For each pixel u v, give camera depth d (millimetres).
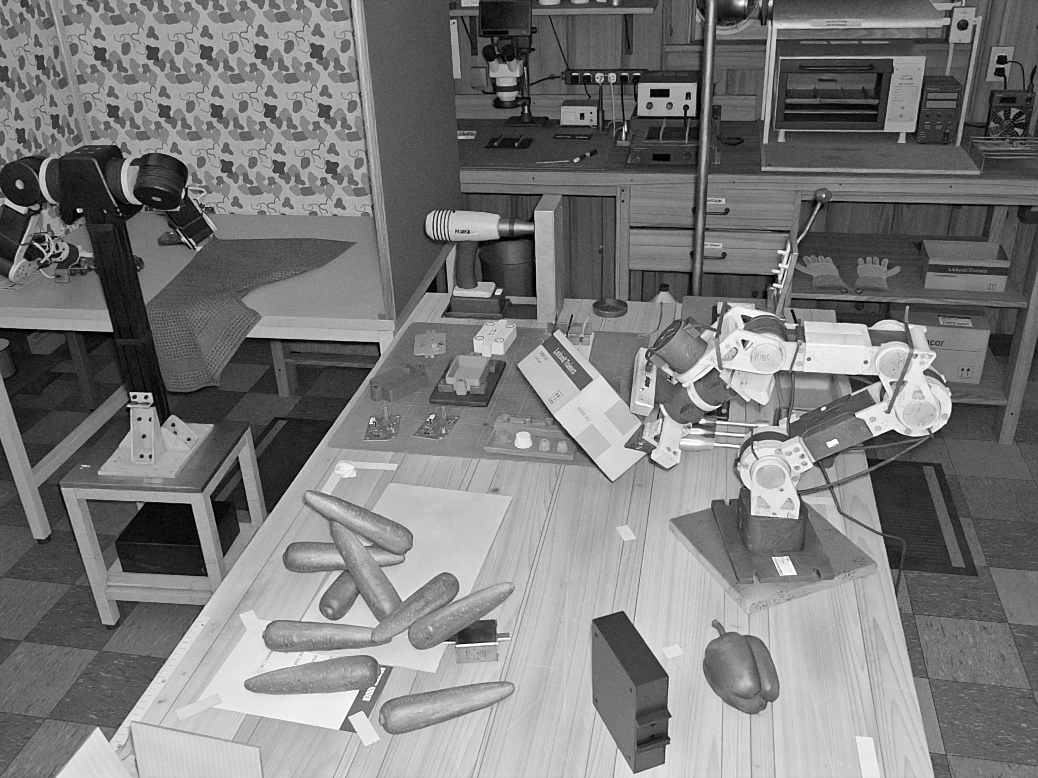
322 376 3856
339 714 1132
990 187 2835
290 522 1470
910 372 1164
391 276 2325
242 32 2888
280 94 2957
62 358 3608
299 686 1143
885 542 2797
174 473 2376
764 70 3481
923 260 3190
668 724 1020
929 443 3258
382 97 2195
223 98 2993
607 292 3998
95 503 3131
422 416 1734
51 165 2149
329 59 2883
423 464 1599
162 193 2119
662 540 1398
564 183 3077
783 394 1753
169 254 2856
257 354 4054
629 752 1041
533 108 3684
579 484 1531
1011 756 2133
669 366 1356
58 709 2359
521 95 3599
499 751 1077
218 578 2461
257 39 2890
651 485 1521
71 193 2142
